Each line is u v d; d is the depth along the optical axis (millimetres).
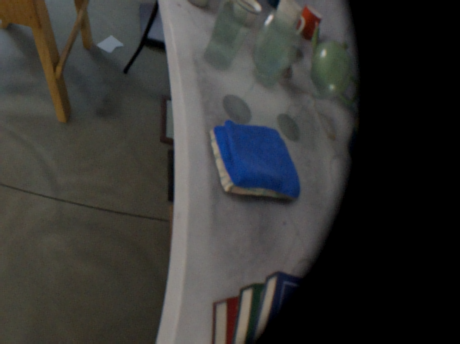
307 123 409
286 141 383
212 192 335
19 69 1591
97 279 880
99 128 1335
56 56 1199
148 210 1054
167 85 1533
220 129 378
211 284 249
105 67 1617
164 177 1153
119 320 765
